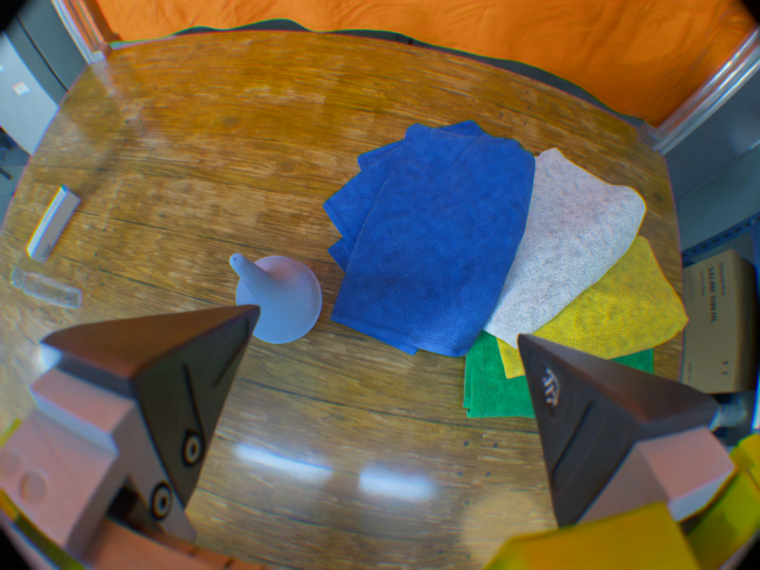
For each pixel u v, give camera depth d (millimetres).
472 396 293
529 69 571
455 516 284
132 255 320
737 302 571
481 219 293
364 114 377
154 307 310
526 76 591
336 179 355
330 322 321
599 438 51
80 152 346
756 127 364
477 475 296
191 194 341
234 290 321
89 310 300
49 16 314
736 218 852
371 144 368
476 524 282
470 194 301
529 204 308
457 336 282
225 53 395
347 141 367
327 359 313
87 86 378
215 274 323
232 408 295
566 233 288
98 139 352
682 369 744
